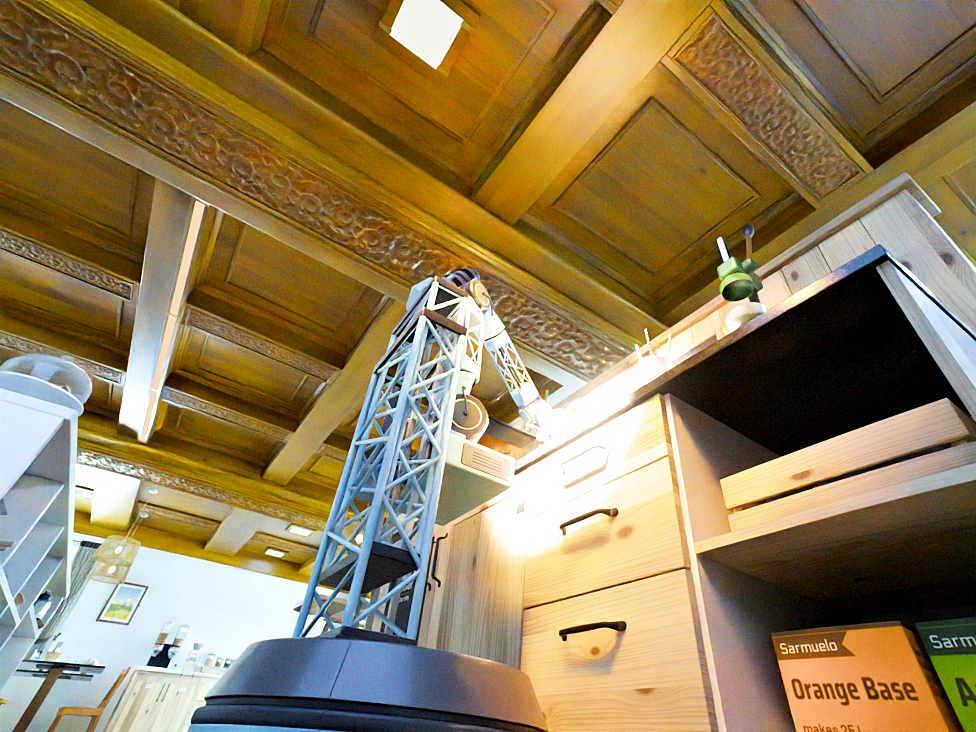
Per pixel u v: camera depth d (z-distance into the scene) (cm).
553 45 242.8
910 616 108.2
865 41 233.5
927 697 66.7
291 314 407.4
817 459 88.4
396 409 107.5
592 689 95.7
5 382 180.4
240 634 786.4
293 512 641.3
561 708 100.0
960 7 223.2
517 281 310.7
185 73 233.0
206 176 268.7
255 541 802.9
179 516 728.8
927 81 244.8
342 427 542.2
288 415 523.0
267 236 346.8
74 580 705.3
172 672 674.5
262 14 229.7
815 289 90.7
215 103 237.8
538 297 319.0
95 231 355.1
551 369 388.9
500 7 232.3
